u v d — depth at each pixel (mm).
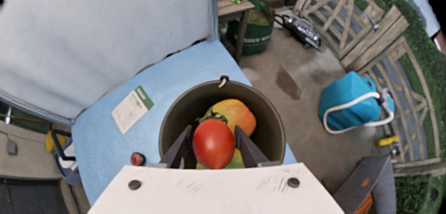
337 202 659
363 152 1197
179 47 670
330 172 1173
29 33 122
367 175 612
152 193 50
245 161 127
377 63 975
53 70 314
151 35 522
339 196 695
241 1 767
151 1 378
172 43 627
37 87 283
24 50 139
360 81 796
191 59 671
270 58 1518
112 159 552
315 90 1412
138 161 502
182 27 565
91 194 501
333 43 1442
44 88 318
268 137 385
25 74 190
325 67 1498
